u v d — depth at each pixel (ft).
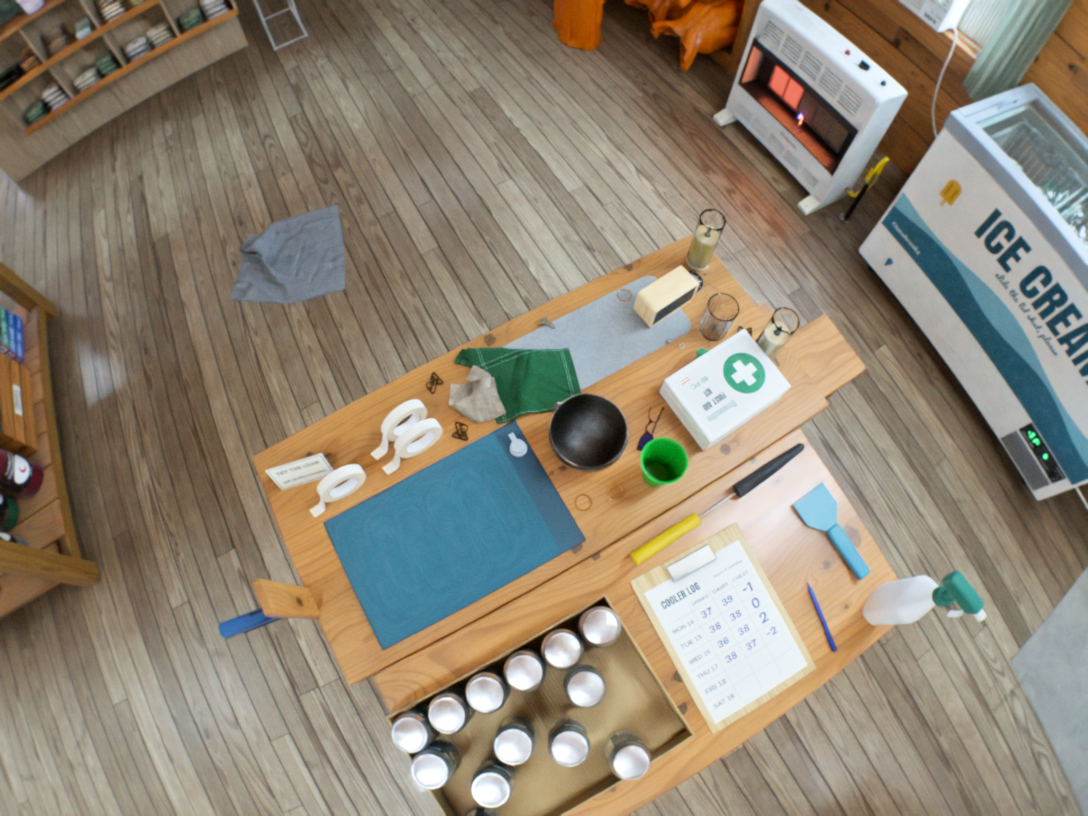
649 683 3.099
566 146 8.053
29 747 4.854
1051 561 5.853
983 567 5.869
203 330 6.956
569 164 7.919
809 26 6.253
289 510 3.519
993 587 5.774
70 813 4.608
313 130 8.263
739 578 3.314
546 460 3.659
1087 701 5.132
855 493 6.230
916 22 6.259
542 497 3.564
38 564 4.718
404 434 3.400
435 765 2.585
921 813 4.849
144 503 6.102
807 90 6.680
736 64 8.619
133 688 5.290
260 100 8.613
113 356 6.826
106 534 5.940
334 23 9.418
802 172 7.580
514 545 3.446
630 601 3.285
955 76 6.267
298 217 7.596
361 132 8.210
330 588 3.348
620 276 4.152
